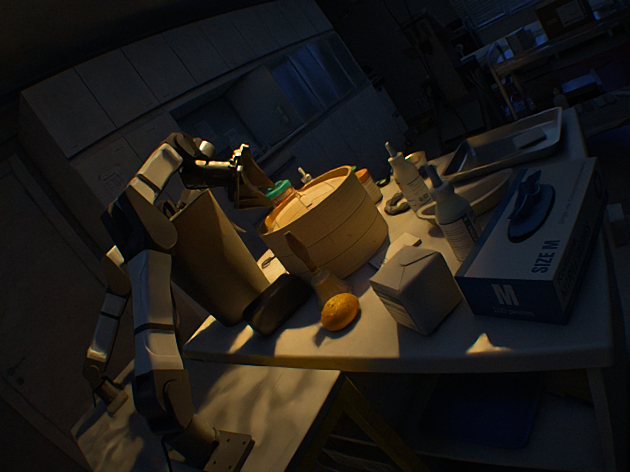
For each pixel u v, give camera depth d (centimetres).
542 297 33.4
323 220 70.5
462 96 224.6
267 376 60.1
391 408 78.7
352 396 50.6
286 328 72.0
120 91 204.7
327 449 110.5
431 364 43.6
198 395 68.6
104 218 58.1
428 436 72.6
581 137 59.6
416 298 44.1
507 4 375.4
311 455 43.5
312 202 74.6
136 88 212.7
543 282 32.1
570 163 43.7
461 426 69.4
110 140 199.1
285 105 312.0
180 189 223.1
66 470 187.0
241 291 85.9
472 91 218.6
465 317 44.5
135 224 56.1
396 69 515.7
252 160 83.4
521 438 58.6
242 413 55.1
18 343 187.5
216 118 327.6
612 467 42.2
